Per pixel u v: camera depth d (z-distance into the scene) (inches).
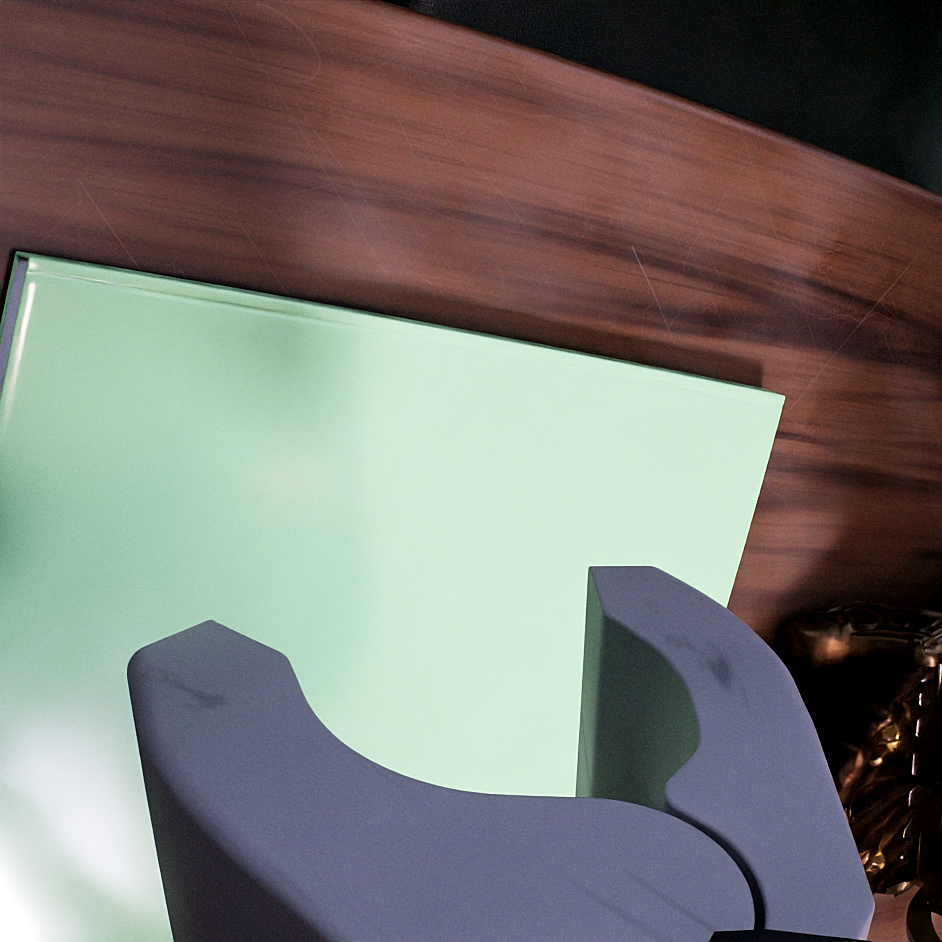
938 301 18.59
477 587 14.80
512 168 14.13
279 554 13.34
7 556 11.78
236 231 12.65
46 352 11.51
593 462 15.24
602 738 9.81
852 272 17.42
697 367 16.30
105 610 12.46
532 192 14.35
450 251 13.99
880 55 33.32
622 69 29.00
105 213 11.89
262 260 12.87
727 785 7.55
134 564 12.51
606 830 7.25
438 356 13.75
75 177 11.64
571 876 6.94
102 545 12.28
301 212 12.96
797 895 6.77
